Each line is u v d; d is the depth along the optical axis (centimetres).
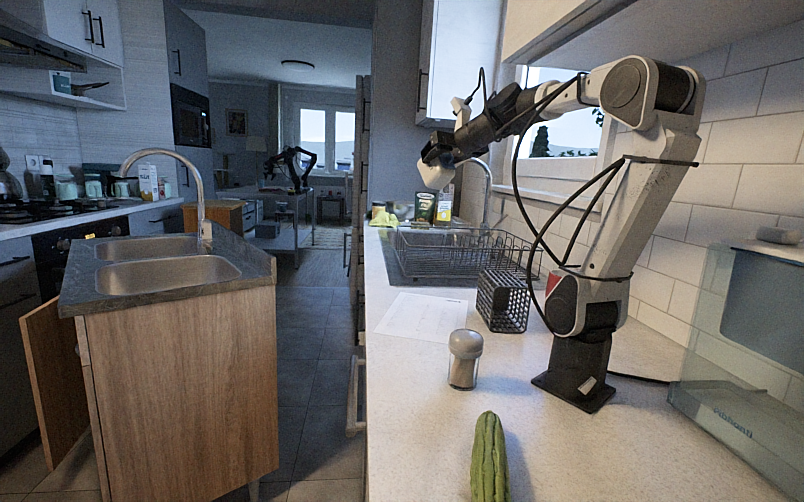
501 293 81.2
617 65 40.5
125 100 237.1
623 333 74.7
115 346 91.0
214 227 163.8
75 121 235.2
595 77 45.3
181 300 98.3
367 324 71.5
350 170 750.8
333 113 719.7
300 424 170.5
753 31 58.1
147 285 122.8
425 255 125.3
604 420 47.5
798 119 53.2
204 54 284.9
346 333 264.1
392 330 69.4
